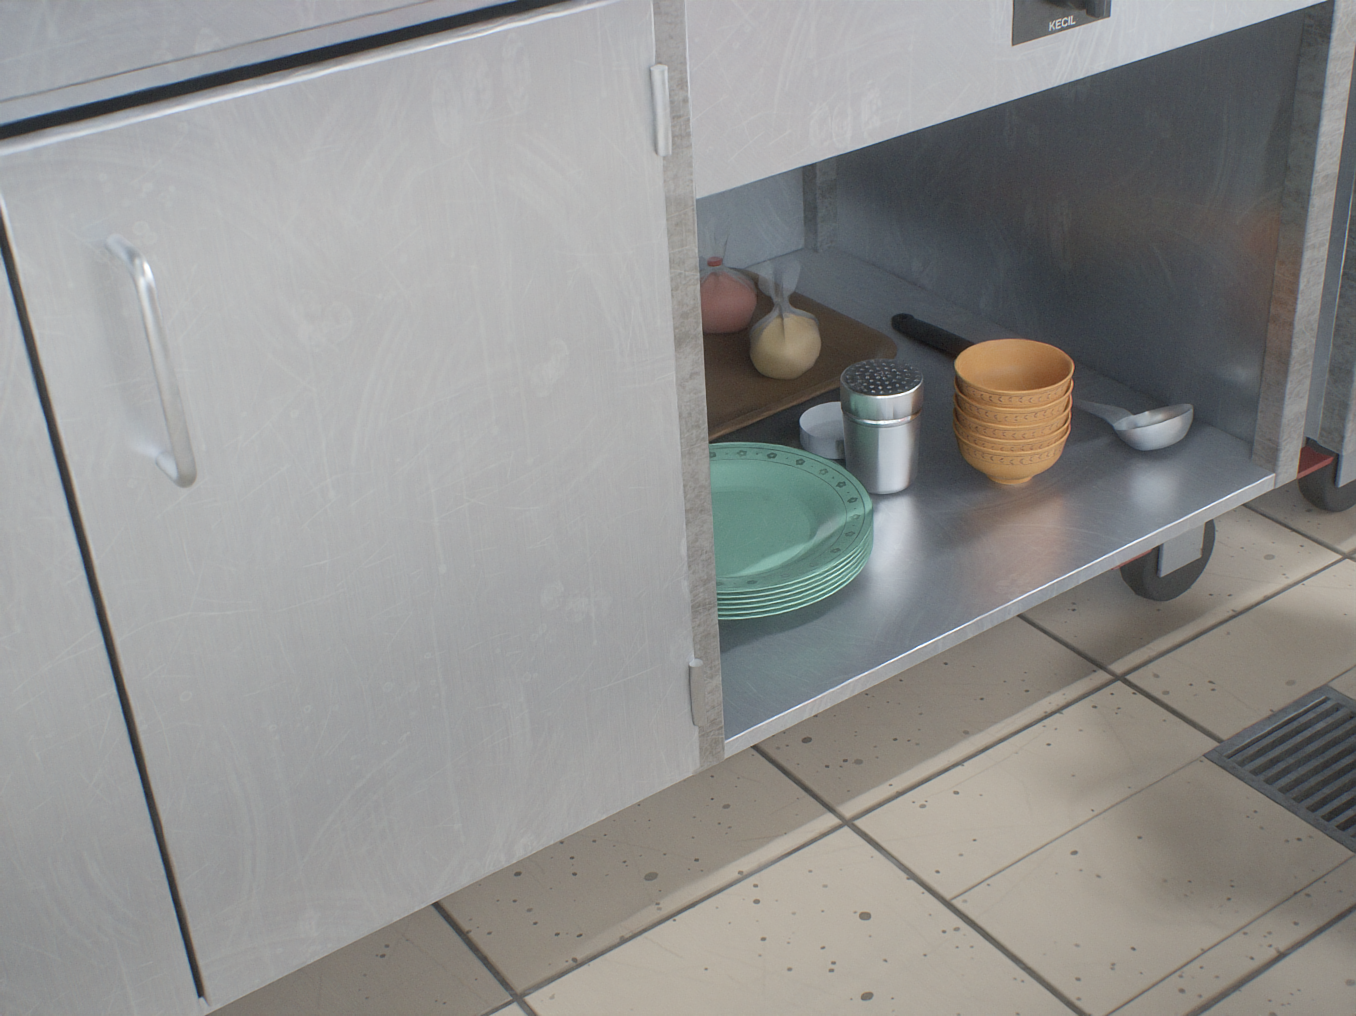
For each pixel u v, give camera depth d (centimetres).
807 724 156.5
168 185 90.0
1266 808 144.5
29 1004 104.7
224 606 101.5
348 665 108.1
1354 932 132.7
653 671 123.0
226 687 103.8
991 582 148.1
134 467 95.0
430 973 134.2
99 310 90.5
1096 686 158.9
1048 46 123.3
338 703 108.8
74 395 91.5
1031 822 144.5
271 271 95.0
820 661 140.3
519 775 119.7
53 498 93.1
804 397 171.9
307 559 103.4
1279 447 158.6
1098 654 162.7
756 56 109.7
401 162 96.8
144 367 93.1
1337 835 141.4
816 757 152.7
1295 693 156.5
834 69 113.5
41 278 88.2
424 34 130.3
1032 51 122.7
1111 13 125.5
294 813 110.2
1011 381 161.6
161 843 107.0
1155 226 165.3
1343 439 164.2
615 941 136.0
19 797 98.9
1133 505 156.8
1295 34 146.0
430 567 108.7
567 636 117.2
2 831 99.2
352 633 107.3
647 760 126.1
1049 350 159.8
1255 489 159.3
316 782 110.2
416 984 133.3
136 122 87.8
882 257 200.0
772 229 203.1
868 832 144.5
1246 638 163.5
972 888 138.6
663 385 113.4
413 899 118.7
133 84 89.0
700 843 144.5
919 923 135.8
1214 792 146.4
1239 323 161.0
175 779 104.3
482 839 120.1
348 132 94.4
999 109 176.9
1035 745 152.5
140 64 86.8
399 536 106.5
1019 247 181.2
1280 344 154.6
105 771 101.4
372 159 95.8
